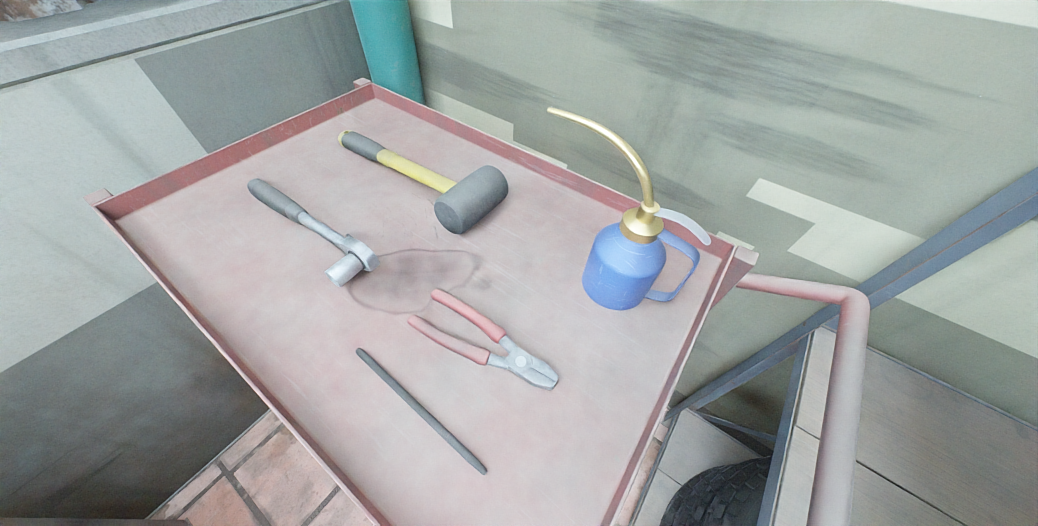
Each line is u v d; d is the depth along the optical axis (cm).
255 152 55.7
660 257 34.3
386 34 66.1
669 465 90.1
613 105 57.5
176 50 51.3
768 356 64.4
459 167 55.3
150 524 78.0
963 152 37.4
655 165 59.8
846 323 34.1
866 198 45.1
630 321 38.7
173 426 81.7
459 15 64.3
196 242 44.2
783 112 44.6
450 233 46.3
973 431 47.6
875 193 44.2
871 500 42.4
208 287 40.1
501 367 34.1
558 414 32.4
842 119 41.6
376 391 33.2
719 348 78.9
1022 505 42.4
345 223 47.0
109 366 64.7
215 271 41.5
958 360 50.7
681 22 45.0
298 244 44.4
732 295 67.4
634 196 66.5
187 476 92.5
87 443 68.3
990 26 31.5
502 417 32.1
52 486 67.0
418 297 39.9
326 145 58.1
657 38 47.7
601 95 57.7
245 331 36.8
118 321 62.3
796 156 46.7
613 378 34.6
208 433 91.0
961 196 39.7
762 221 55.0
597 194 50.1
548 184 53.2
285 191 50.7
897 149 40.4
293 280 41.0
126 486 79.6
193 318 34.2
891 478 43.9
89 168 50.1
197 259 42.5
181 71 52.9
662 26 46.5
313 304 39.0
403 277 41.6
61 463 66.3
